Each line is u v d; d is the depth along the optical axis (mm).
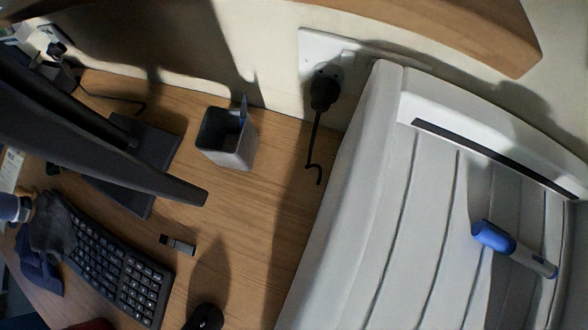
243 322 311
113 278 316
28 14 172
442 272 151
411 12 93
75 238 336
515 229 153
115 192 373
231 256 345
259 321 311
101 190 376
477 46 90
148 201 365
